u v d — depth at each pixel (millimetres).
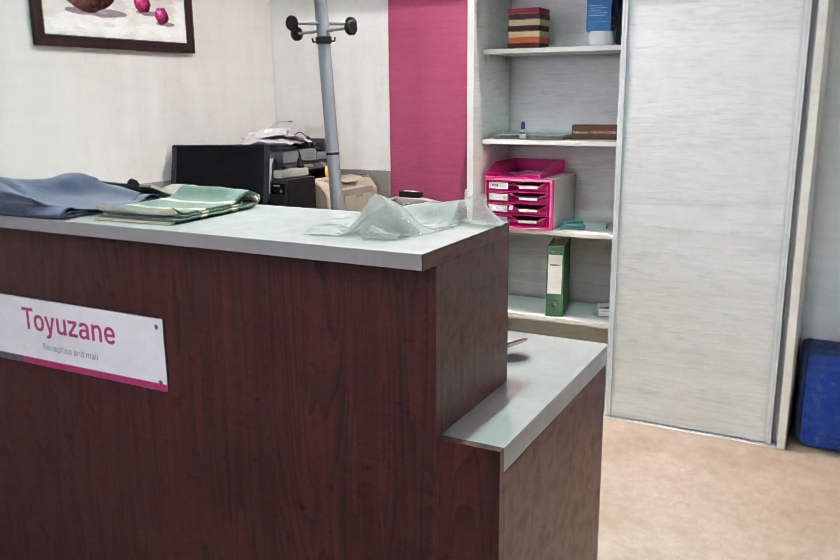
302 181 3865
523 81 3827
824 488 2897
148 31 3675
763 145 3041
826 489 2890
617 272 3394
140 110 3698
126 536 2020
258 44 4366
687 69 3110
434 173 4154
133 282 1828
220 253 1692
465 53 3947
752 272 3149
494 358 1757
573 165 3797
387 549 1645
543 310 3767
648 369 3417
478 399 1700
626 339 3435
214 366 1765
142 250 1795
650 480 2964
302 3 4322
